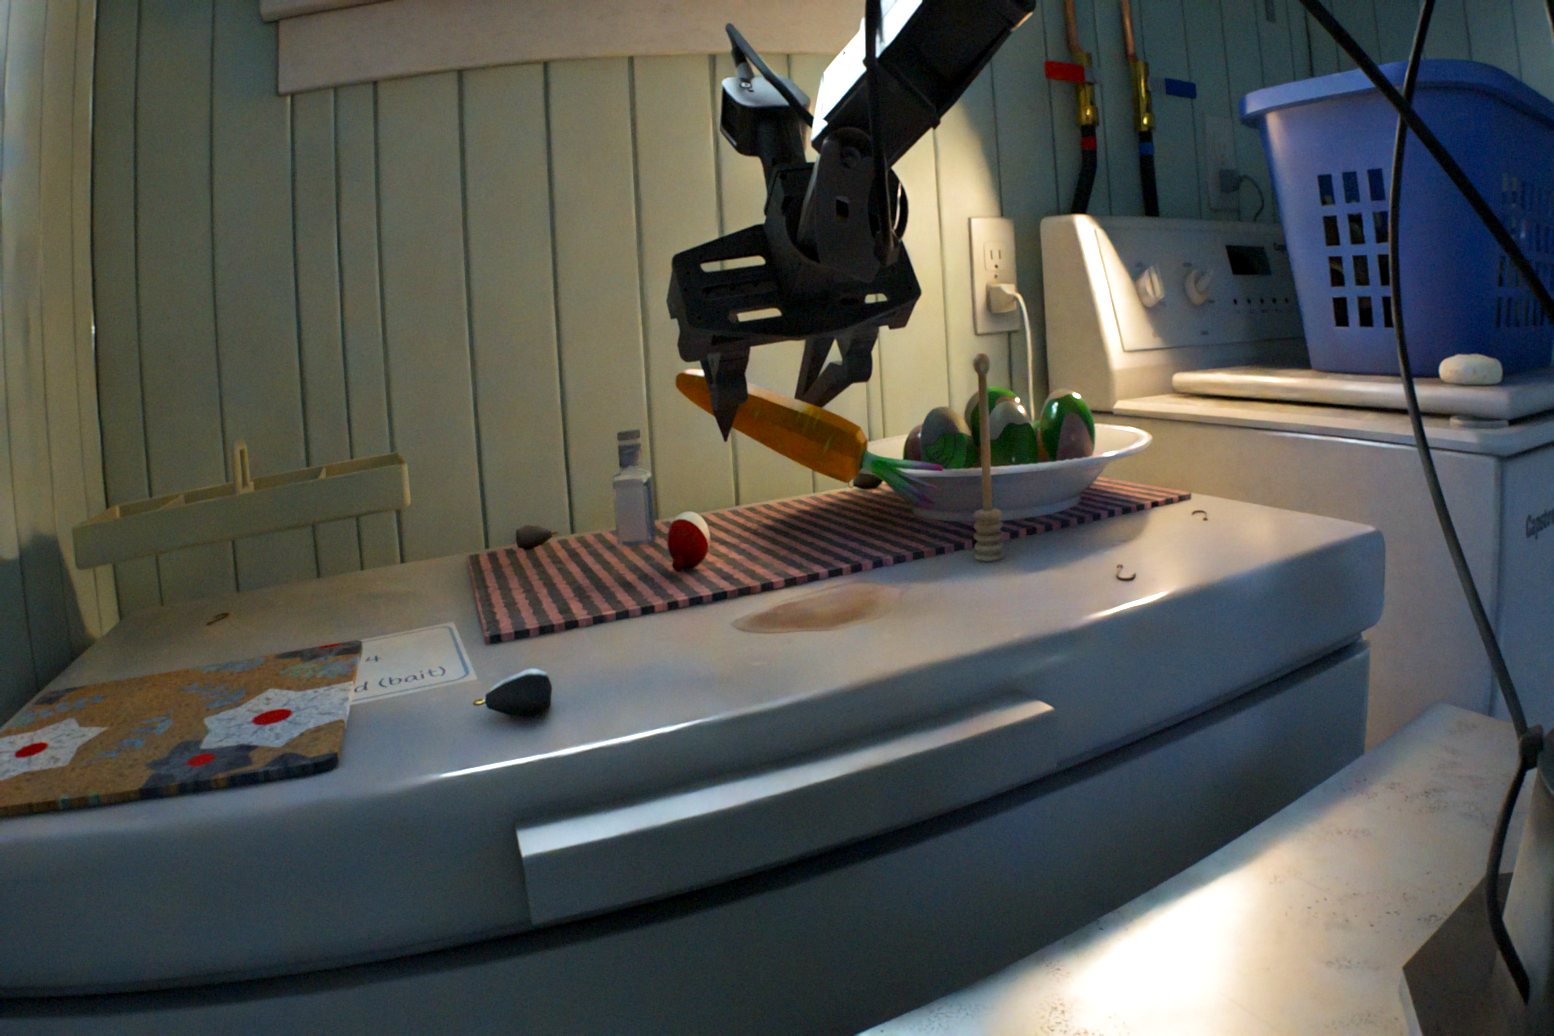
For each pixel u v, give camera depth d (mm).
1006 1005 360
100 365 812
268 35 855
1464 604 647
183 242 840
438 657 562
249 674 533
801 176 539
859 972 473
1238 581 557
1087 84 1188
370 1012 381
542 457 1011
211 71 835
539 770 405
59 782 363
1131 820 536
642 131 1023
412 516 963
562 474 1021
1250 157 1373
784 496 1118
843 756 437
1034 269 1225
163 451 849
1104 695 513
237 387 878
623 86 1009
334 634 635
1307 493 815
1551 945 222
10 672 549
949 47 417
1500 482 609
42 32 620
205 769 387
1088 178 1208
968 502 753
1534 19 977
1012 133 1198
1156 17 1280
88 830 331
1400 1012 292
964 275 1185
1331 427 779
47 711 467
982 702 480
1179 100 1306
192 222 842
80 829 330
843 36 1085
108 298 810
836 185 467
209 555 878
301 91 869
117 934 328
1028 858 508
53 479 677
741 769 435
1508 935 242
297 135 880
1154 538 673
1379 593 618
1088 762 538
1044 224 1171
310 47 863
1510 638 628
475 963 400
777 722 444
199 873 344
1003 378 1217
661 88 1026
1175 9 1294
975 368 655
